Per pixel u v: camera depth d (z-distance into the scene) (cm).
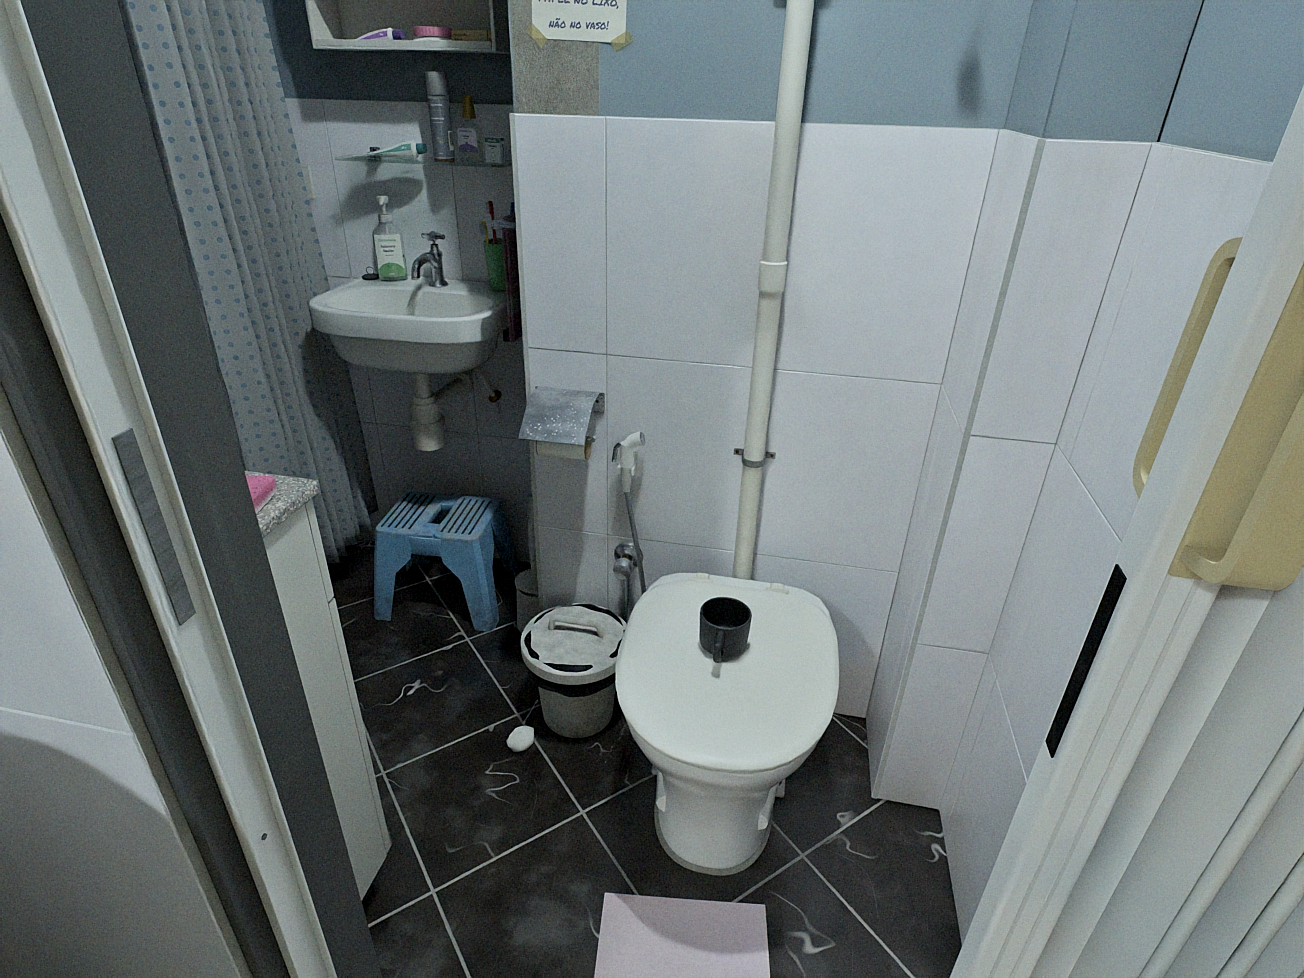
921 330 124.8
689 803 127.1
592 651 151.3
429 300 172.8
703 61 113.5
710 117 116.8
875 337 126.9
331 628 103.3
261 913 63.0
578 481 153.0
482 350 160.4
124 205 42.6
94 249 40.2
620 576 153.9
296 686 64.2
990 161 111.2
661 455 146.1
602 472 150.7
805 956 121.6
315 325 159.3
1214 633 35.5
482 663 180.7
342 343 160.3
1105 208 92.5
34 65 36.0
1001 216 102.6
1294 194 25.9
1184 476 31.1
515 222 134.0
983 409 107.4
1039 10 98.5
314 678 100.6
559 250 131.0
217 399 51.3
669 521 153.0
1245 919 37.0
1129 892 41.0
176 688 50.7
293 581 93.6
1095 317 98.7
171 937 62.2
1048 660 101.3
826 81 111.4
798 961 120.9
